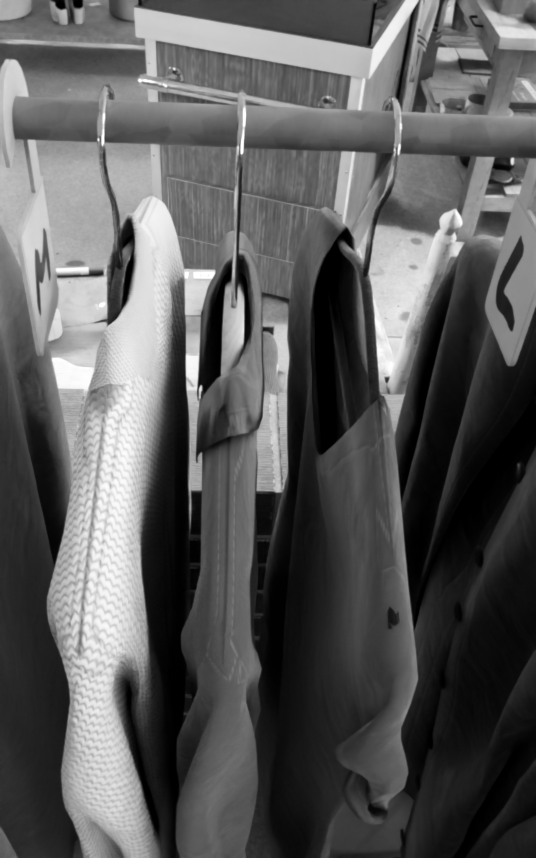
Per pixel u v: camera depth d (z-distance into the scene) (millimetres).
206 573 423
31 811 729
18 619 706
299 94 2268
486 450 644
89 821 513
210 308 559
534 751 607
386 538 410
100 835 543
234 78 2297
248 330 610
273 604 1017
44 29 3916
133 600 423
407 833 898
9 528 685
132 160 3549
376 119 415
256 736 1284
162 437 551
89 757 415
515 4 2750
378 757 422
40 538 771
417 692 841
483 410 641
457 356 721
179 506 835
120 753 437
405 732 904
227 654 402
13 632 681
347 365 565
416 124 415
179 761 484
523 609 593
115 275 475
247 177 2499
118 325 449
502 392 618
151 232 570
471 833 787
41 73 4166
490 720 683
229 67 2280
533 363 579
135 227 518
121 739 439
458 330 709
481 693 693
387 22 2244
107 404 435
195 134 412
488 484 694
